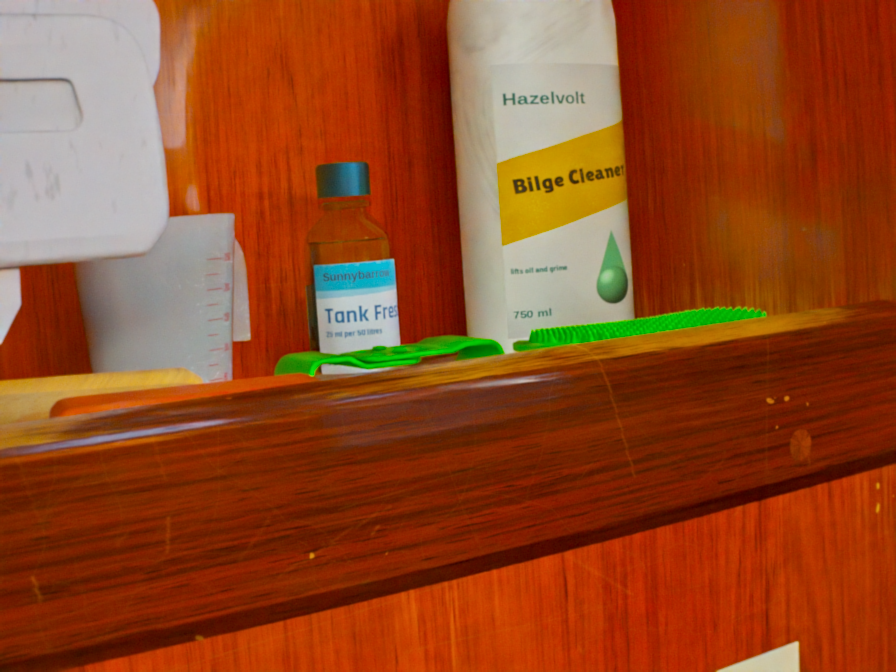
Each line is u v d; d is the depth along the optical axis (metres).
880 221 0.611
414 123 0.753
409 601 0.365
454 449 0.371
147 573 0.322
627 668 0.411
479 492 0.377
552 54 0.669
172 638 0.327
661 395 0.414
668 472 0.417
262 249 0.704
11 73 0.390
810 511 0.455
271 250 0.707
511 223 0.667
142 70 0.413
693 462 0.423
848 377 0.463
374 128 0.739
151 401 0.417
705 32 0.684
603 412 0.401
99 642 0.316
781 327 0.446
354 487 0.354
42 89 0.398
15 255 0.398
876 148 0.608
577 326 0.604
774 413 0.443
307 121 0.716
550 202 0.672
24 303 0.634
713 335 0.429
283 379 0.445
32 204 0.398
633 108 0.733
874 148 0.608
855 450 0.467
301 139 0.714
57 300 0.643
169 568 0.326
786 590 0.450
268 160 0.704
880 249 0.613
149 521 0.322
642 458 0.410
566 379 0.392
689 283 0.714
